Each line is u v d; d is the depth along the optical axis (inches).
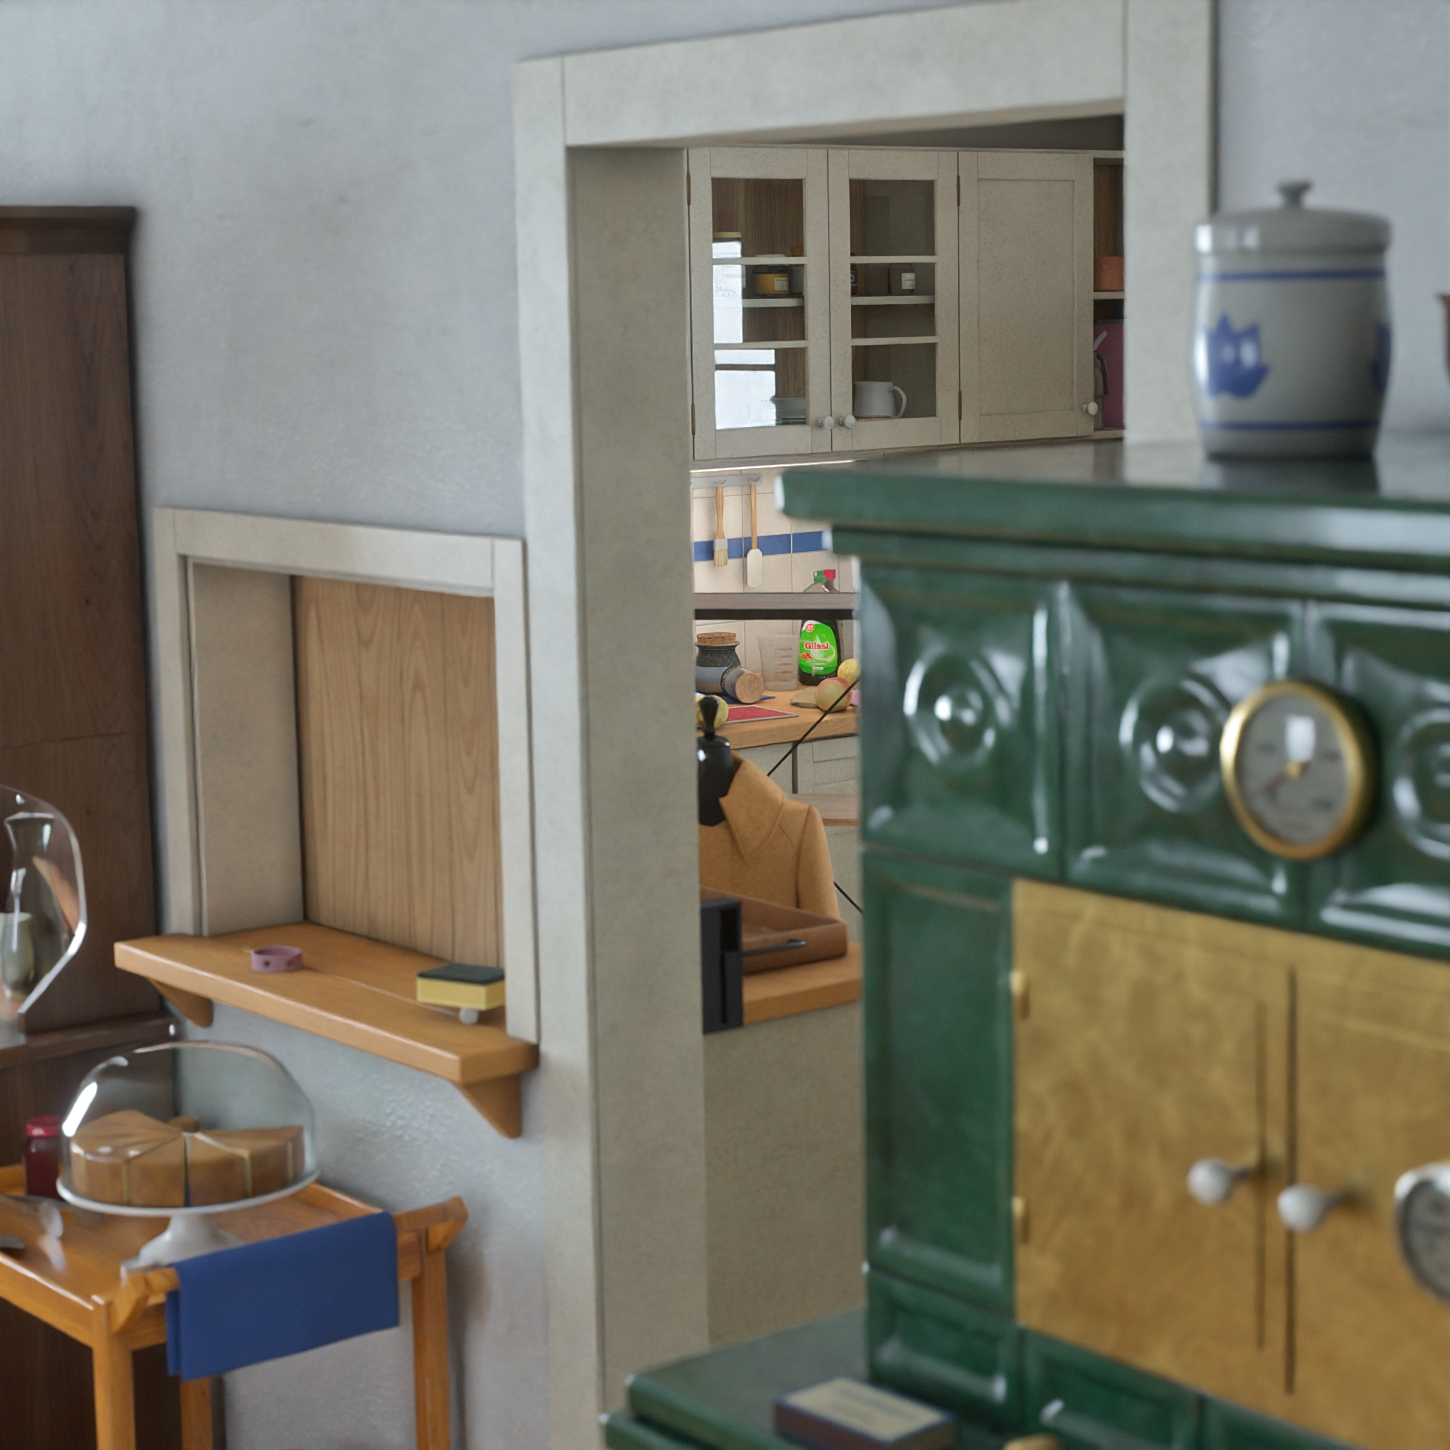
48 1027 158.68
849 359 270.12
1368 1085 68.05
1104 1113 74.78
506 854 134.72
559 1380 135.97
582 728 129.66
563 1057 133.10
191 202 152.19
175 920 160.15
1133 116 100.87
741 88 116.70
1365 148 94.04
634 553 130.49
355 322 141.24
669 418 130.97
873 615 80.54
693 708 133.38
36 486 155.24
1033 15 104.03
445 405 136.00
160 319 155.98
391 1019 139.74
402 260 137.55
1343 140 94.68
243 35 146.51
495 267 131.80
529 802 132.93
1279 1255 70.86
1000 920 77.77
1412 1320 67.76
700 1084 135.75
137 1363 162.66
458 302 134.34
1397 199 93.28
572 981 131.95
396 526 140.26
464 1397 143.39
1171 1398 74.70
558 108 126.17
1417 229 92.80
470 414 134.50
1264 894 70.69
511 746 133.53
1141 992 73.34
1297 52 95.76
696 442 260.15
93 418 156.87
